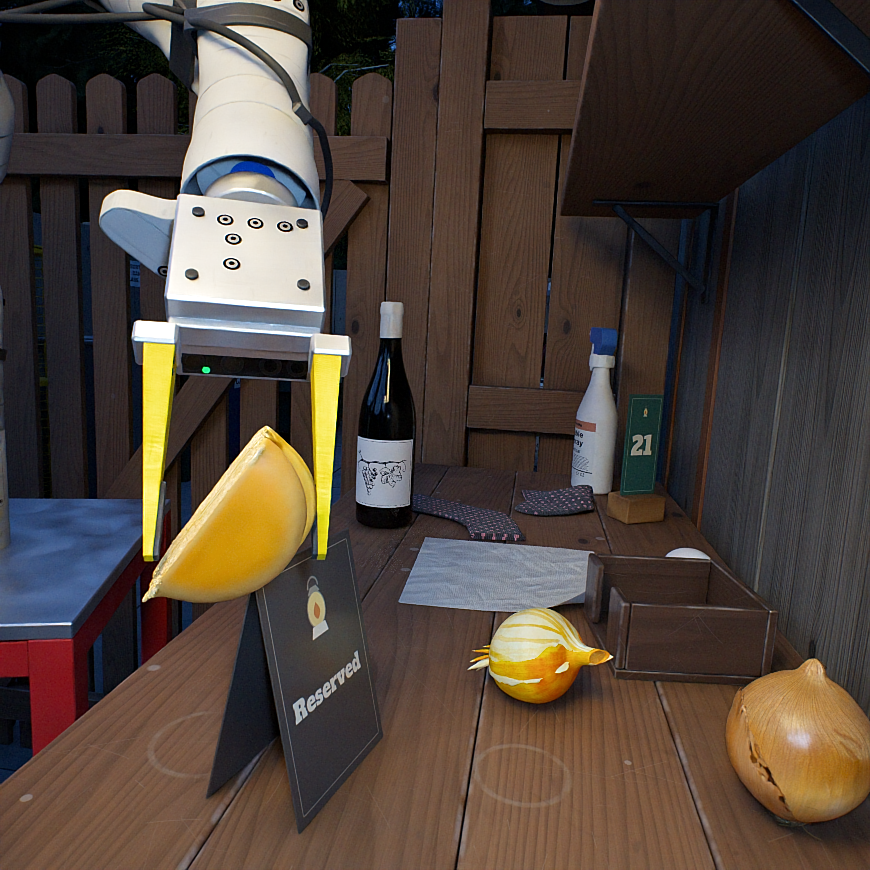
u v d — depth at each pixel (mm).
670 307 1334
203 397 1522
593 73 566
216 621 625
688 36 488
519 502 1114
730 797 418
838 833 392
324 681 408
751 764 382
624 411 1376
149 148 1454
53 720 649
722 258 1114
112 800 390
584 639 625
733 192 1076
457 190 1362
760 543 847
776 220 886
